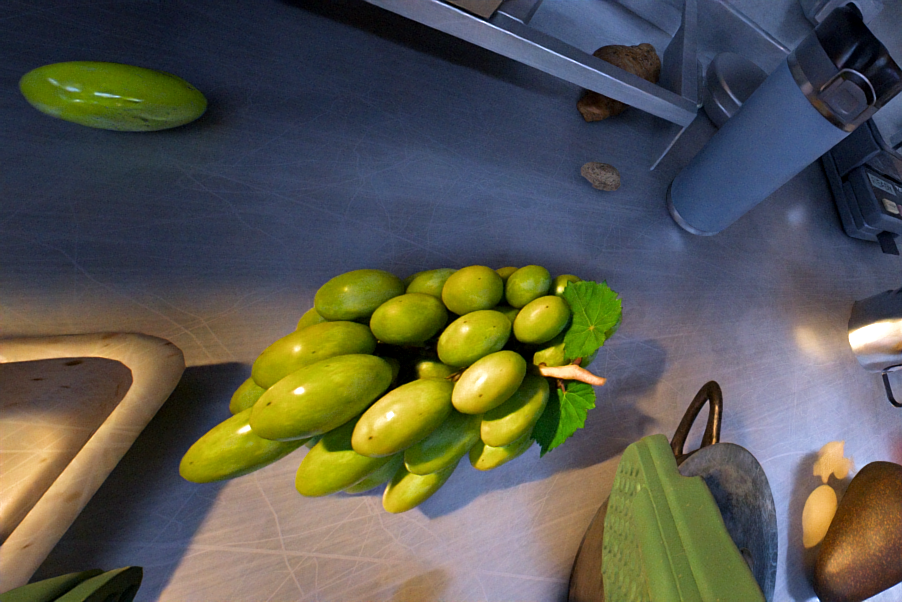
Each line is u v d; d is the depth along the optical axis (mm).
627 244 250
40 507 80
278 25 176
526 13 192
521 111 247
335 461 101
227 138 144
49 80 109
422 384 111
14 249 103
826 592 200
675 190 280
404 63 209
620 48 309
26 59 121
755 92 227
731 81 390
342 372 98
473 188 199
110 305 108
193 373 112
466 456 143
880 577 206
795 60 198
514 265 192
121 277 112
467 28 169
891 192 565
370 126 180
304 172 154
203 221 129
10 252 102
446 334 121
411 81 206
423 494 119
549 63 196
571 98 287
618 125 308
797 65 195
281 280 134
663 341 230
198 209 129
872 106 198
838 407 313
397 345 131
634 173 291
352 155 169
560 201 232
